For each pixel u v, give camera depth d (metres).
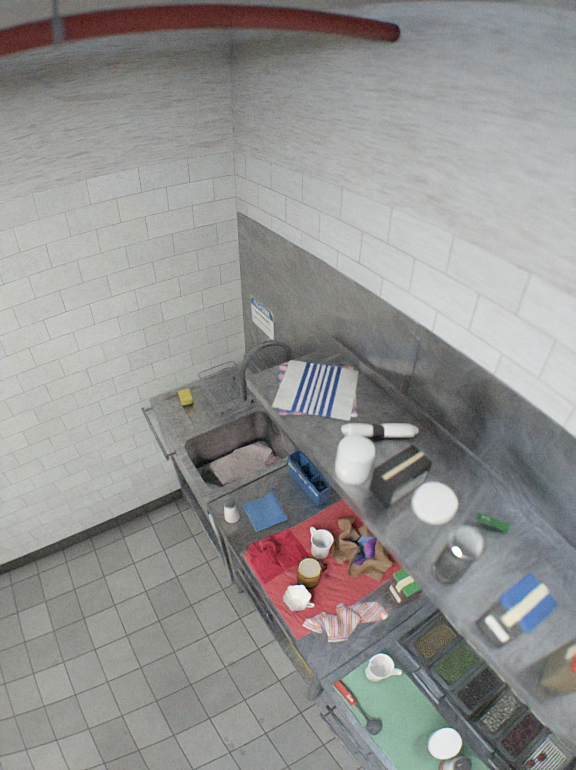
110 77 1.134
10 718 1.451
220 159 1.544
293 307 1.591
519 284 0.756
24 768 1.253
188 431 1.876
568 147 0.555
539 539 0.864
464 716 0.944
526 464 0.880
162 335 1.882
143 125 1.303
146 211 1.509
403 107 0.814
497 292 0.811
